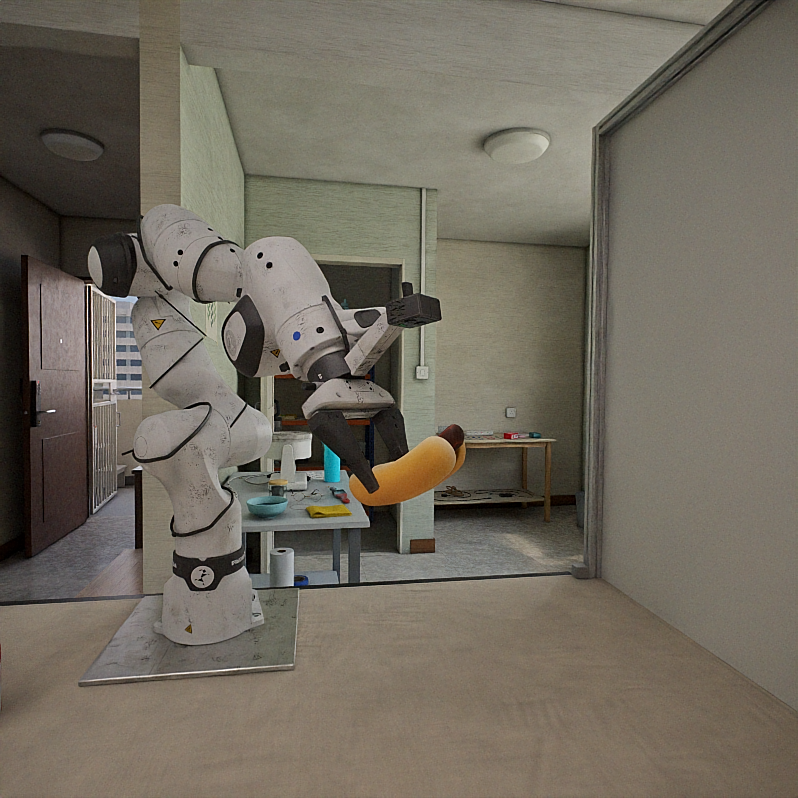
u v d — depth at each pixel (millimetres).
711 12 1944
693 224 926
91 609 1027
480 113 2689
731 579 839
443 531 4373
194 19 1682
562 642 913
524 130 2834
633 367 1098
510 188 3724
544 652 878
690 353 932
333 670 818
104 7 1634
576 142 3004
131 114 2731
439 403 5091
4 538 3625
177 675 789
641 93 1025
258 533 3608
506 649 887
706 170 896
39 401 3676
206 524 884
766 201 777
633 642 915
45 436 3822
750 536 803
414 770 609
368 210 3672
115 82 2438
